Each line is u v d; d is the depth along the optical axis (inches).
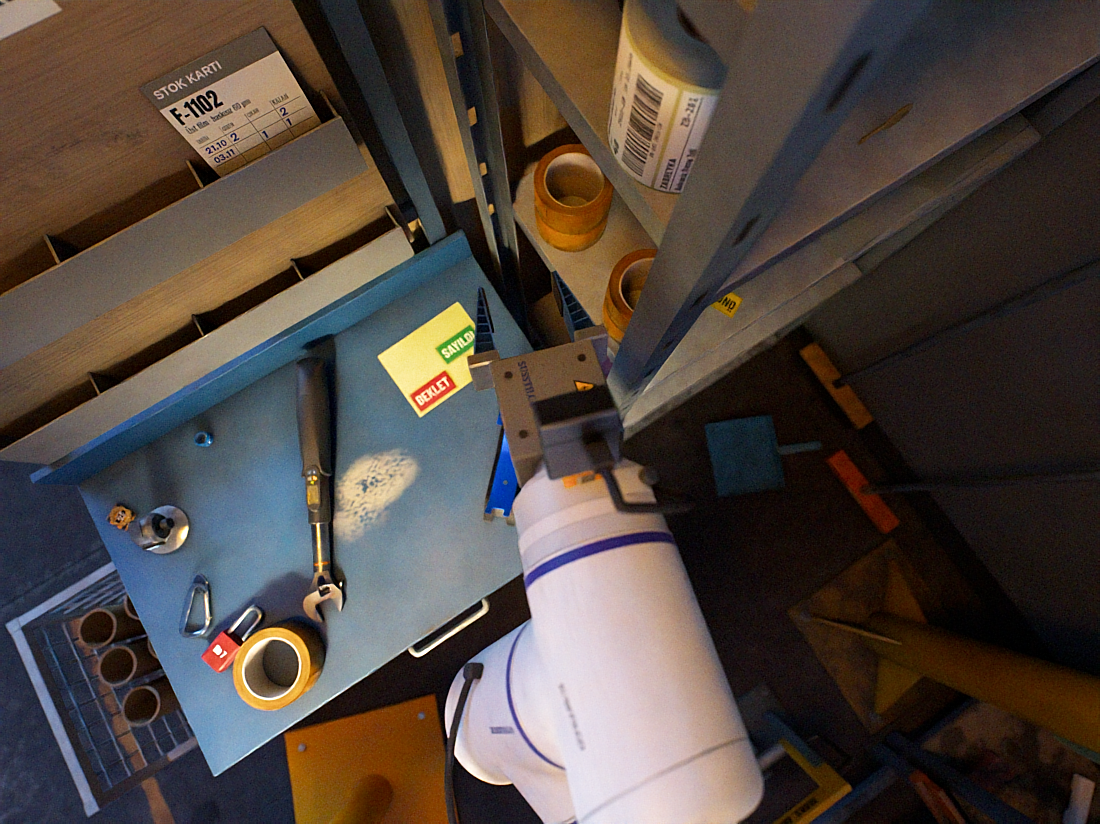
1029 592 60.70
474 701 14.78
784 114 7.64
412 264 32.35
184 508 32.17
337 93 19.73
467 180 32.93
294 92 18.27
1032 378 45.87
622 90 14.09
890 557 69.22
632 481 12.76
